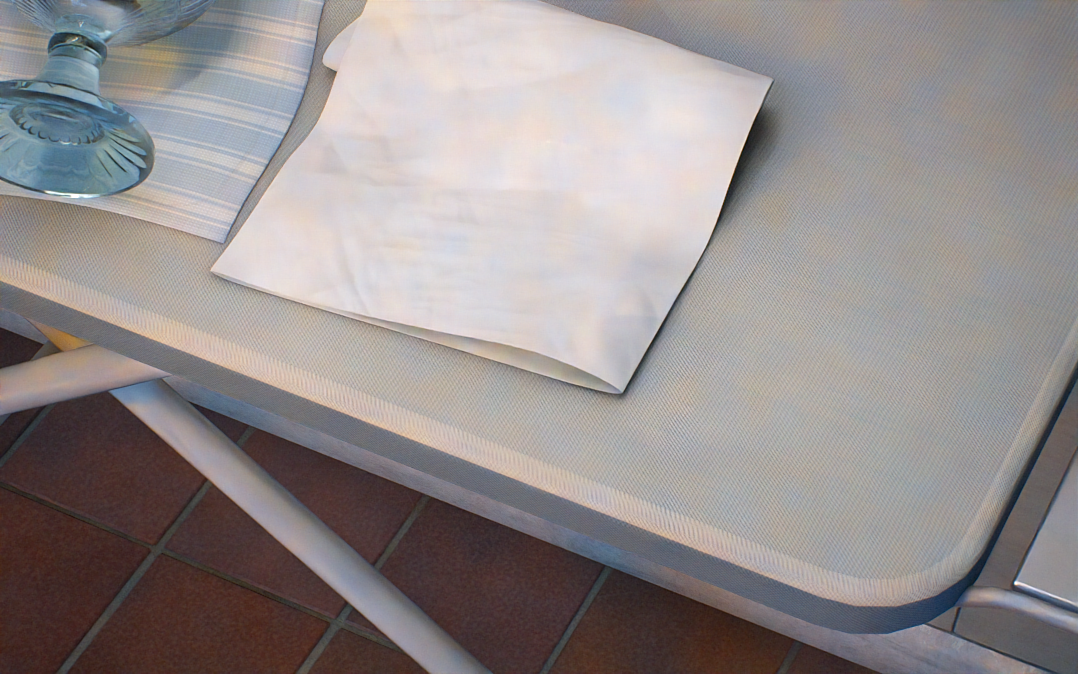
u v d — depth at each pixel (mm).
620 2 883
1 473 1803
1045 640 1574
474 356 771
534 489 745
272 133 836
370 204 808
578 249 793
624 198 811
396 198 811
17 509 1781
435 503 1784
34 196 817
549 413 756
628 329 768
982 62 862
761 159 830
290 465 1808
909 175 825
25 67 859
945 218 811
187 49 865
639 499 734
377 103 836
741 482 738
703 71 818
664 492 735
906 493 735
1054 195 818
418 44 836
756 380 765
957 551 721
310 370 767
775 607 733
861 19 877
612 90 816
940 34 872
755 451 746
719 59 863
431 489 1779
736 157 806
